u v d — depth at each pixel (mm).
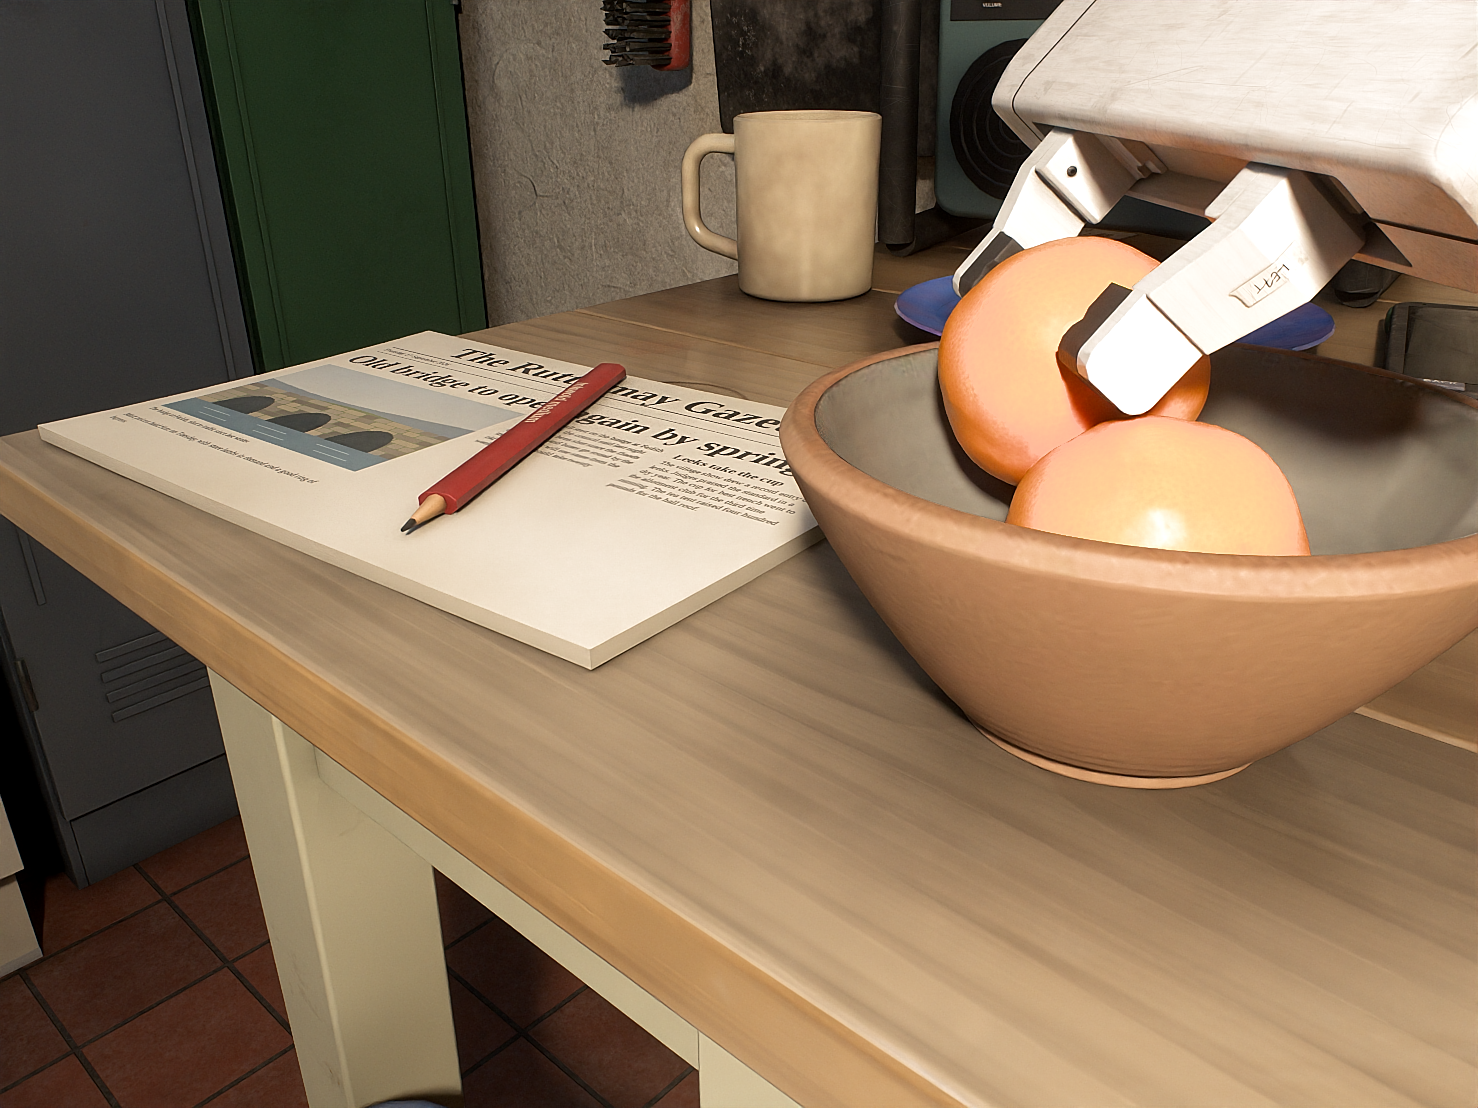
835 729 254
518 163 1410
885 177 737
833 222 624
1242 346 284
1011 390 243
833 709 261
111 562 363
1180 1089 167
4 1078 1089
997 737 246
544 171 1382
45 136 1081
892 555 199
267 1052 1113
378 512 358
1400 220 180
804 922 199
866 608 307
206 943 1248
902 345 558
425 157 1373
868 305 639
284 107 1236
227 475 390
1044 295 239
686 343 568
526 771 241
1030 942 194
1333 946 193
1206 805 228
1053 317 237
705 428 429
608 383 470
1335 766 239
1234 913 200
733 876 210
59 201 1104
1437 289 658
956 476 285
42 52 1061
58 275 1121
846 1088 183
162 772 1341
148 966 1218
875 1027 178
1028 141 327
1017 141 705
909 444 280
